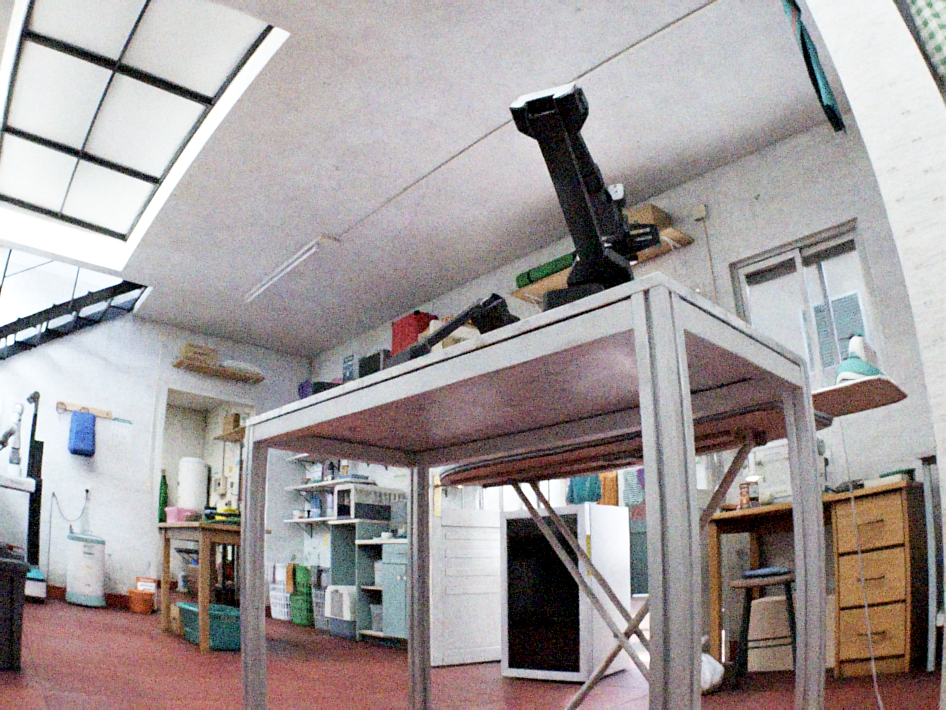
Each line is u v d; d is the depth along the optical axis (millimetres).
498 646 3536
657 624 586
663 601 593
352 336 6270
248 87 2895
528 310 4565
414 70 2868
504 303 1585
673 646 567
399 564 4188
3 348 4389
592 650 2758
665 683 567
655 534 617
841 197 2963
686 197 3740
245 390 6281
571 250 4375
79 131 3504
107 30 2740
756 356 838
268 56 2745
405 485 5189
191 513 4005
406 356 1363
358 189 3841
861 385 1020
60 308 4484
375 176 3715
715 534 2641
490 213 4146
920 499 2244
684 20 2498
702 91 2963
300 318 5807
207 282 5018
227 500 7898
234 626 3415
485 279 4989
